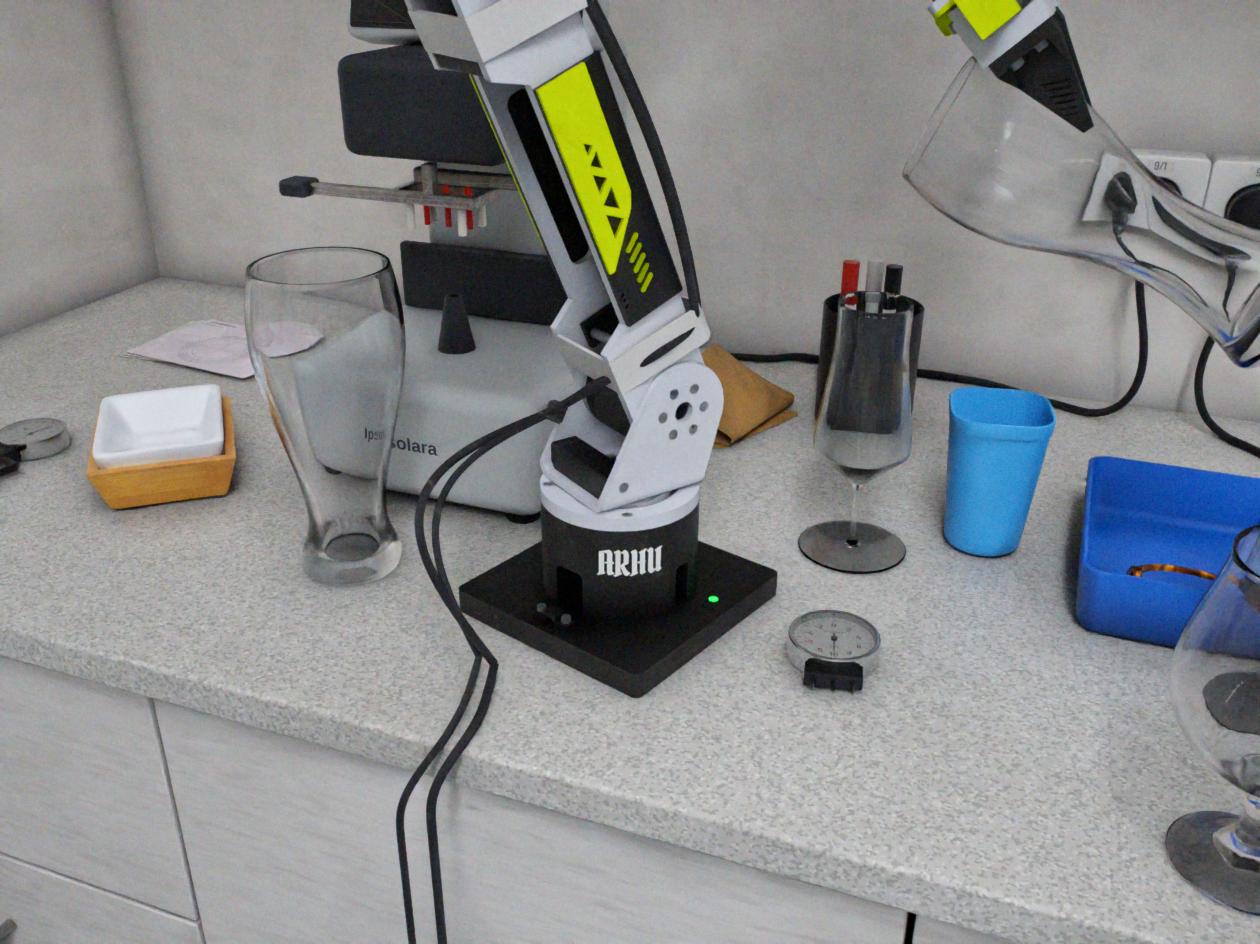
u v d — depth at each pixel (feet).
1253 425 3.153
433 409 2.557
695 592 2.273
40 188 3.878
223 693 2.090
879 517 2.668
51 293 3.989
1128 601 2.170
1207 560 2.469
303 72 3.859
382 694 2.060
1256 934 1.583
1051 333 3.315
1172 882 1.666
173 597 2.349
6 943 2.876
